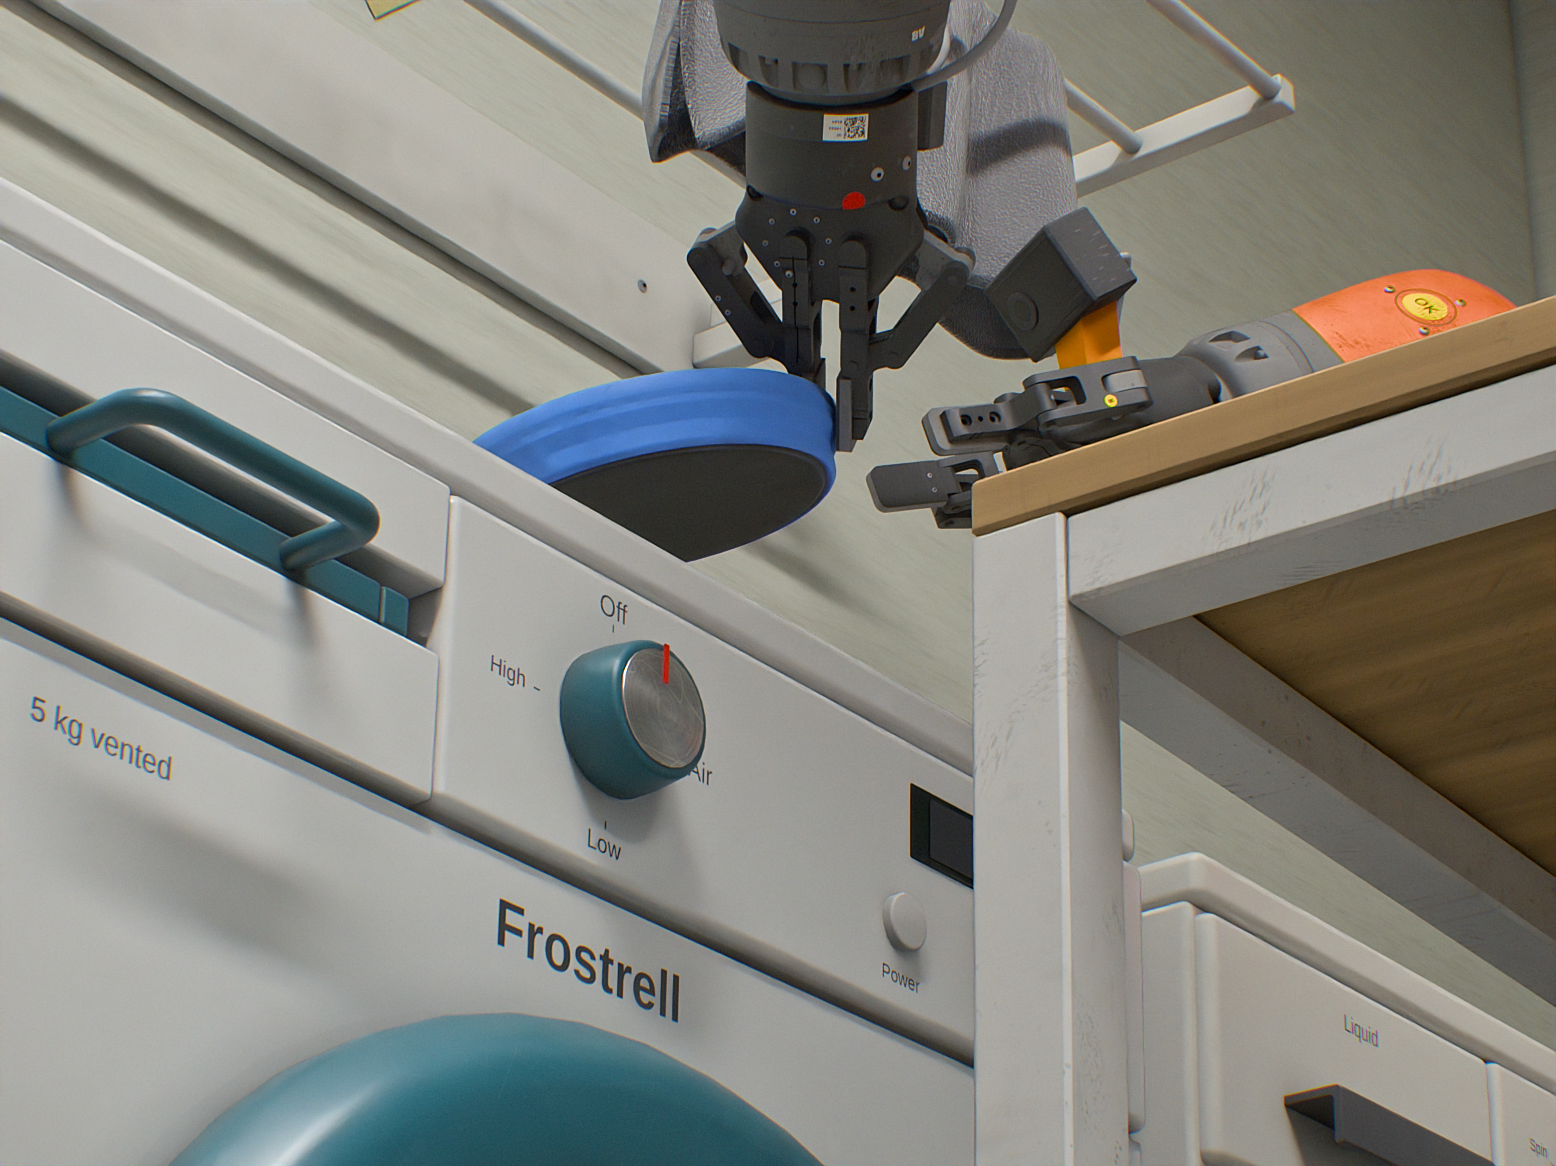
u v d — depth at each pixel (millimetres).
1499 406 906
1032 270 1910
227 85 2121
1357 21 3355
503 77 2348
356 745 1121
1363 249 3233
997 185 2063
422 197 2231
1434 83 3449
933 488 1867
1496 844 1147
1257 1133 1458
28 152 2002
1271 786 1061
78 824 1030
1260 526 935
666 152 1948
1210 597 959
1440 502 912
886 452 2569
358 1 2256
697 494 1752
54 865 1019
